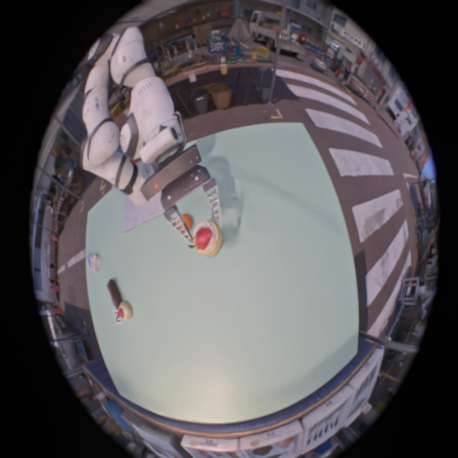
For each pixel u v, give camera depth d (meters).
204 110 1.612
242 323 0.440
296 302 0.449
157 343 0.416
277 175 0.550
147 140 0.184
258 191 0.535
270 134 0.600
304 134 0.608
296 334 0.422
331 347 0.393
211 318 0.445
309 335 0.417
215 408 0.348
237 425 0.357
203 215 0.519
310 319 0.431
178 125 0.205
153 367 0.386
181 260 0.487
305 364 0.388
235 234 0.503
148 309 0.446
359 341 0.510
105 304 0.435
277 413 0.383
